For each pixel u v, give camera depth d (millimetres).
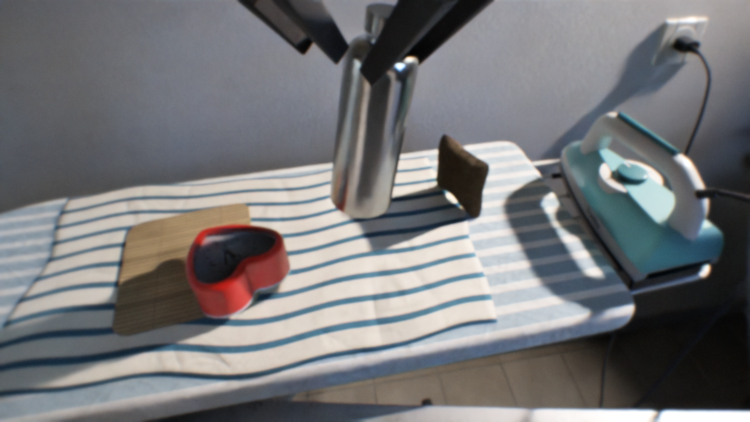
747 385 1351
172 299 532
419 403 1340
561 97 910
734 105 993
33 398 442
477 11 404
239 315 516
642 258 545
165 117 803
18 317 518
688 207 515
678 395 1336
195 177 888
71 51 709
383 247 596
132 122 798
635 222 563
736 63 925
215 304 485
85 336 497
